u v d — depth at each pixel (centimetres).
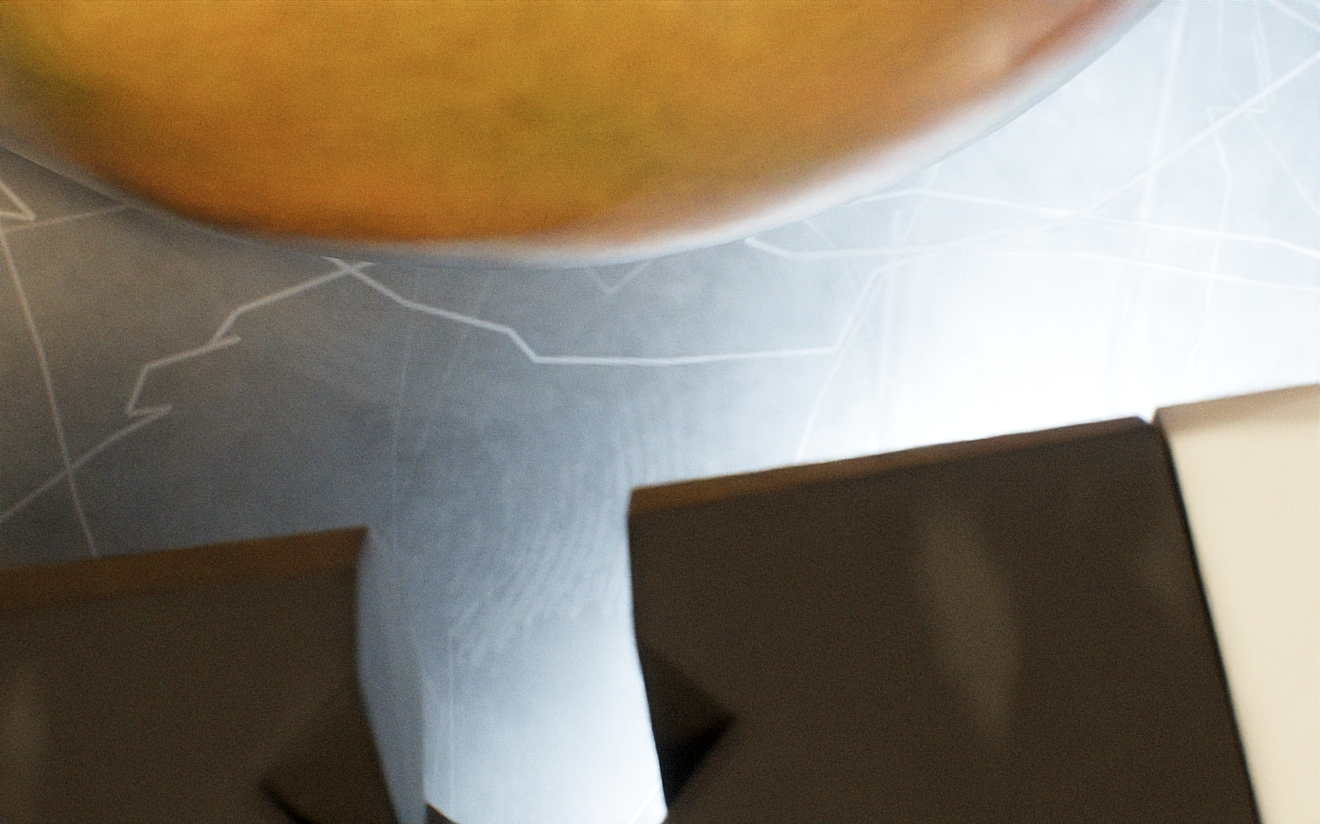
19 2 10.3
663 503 6.0
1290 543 5.7
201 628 5.9
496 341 17.9
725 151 11.1
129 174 11.5
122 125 10.9
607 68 10.5
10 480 17.6
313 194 11.2
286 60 10.4
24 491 17.6
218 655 5.8
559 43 10.4
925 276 18.2
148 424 17.6
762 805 5.4
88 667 5.9
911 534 5.8
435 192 11.2
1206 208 18.4
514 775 18.5
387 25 10.3
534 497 18.1
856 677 5.6
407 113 10.7
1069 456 5.9
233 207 11.5
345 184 11.1
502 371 17.9
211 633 5.9
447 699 18.3
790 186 11.6
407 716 6.3
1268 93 18.3
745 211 11.8
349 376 17.8
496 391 17.9
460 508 18.1
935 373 18.4
